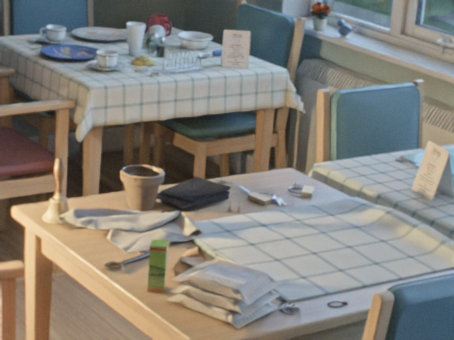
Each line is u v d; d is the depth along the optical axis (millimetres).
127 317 2706
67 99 4334
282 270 2767
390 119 3969
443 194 3406
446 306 2378
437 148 3362
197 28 6056
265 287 2525
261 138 4878
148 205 3101
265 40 5172
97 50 4803
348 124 3872
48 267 3084
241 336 2431
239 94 4694
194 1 6051
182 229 2963
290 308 2571
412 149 4061
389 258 2892
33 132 5832
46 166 4385
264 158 4915
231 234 2972
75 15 5513
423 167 3402
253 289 2499
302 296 2635
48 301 3116
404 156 3725
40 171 4383
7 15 5366
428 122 4562
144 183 3055
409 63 4749
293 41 5082
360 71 5054
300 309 2563
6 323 2853
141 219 2975
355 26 5276
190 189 3219
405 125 4018
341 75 5019
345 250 2913
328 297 2654
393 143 3992
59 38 4942
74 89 4391
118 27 5931
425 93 4741
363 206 3202
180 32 5382
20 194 4319
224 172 5591
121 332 4097
